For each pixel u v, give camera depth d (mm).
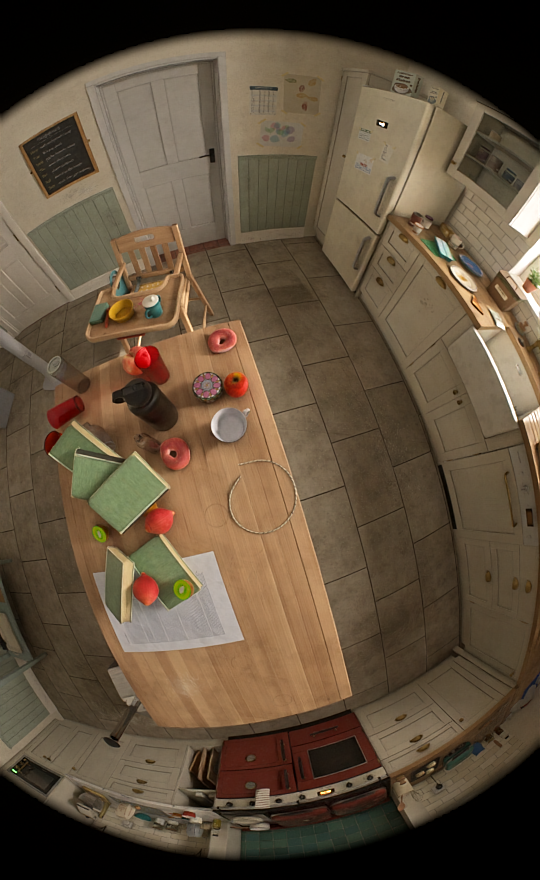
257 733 1123
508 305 786
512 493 855
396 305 1442
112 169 832
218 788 473
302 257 1988
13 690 710
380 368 1740
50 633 1271
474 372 958
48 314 1895
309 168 1220
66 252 1357
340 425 1645
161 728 1105
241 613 594
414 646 1295
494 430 914
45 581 1379
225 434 681
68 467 564
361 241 1374
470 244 909
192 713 501
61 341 1807
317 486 1564
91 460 546
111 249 1581
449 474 1399
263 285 1894
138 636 567
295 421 1649
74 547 620
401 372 1738
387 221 1069
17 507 1495
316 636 577
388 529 1504
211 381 682
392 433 1637
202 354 744
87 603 1367
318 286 1902
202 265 1956
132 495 571
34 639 1231
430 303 1130
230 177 1242
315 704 514
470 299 851
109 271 1811
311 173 1276
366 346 1778
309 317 1824
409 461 1597
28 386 1718
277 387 1696
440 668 1159
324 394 1689
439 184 656
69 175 685
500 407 841
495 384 837
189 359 741
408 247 1056
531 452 692
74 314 1871
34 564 1403
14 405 1682
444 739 410
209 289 1884
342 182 1128
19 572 1374
